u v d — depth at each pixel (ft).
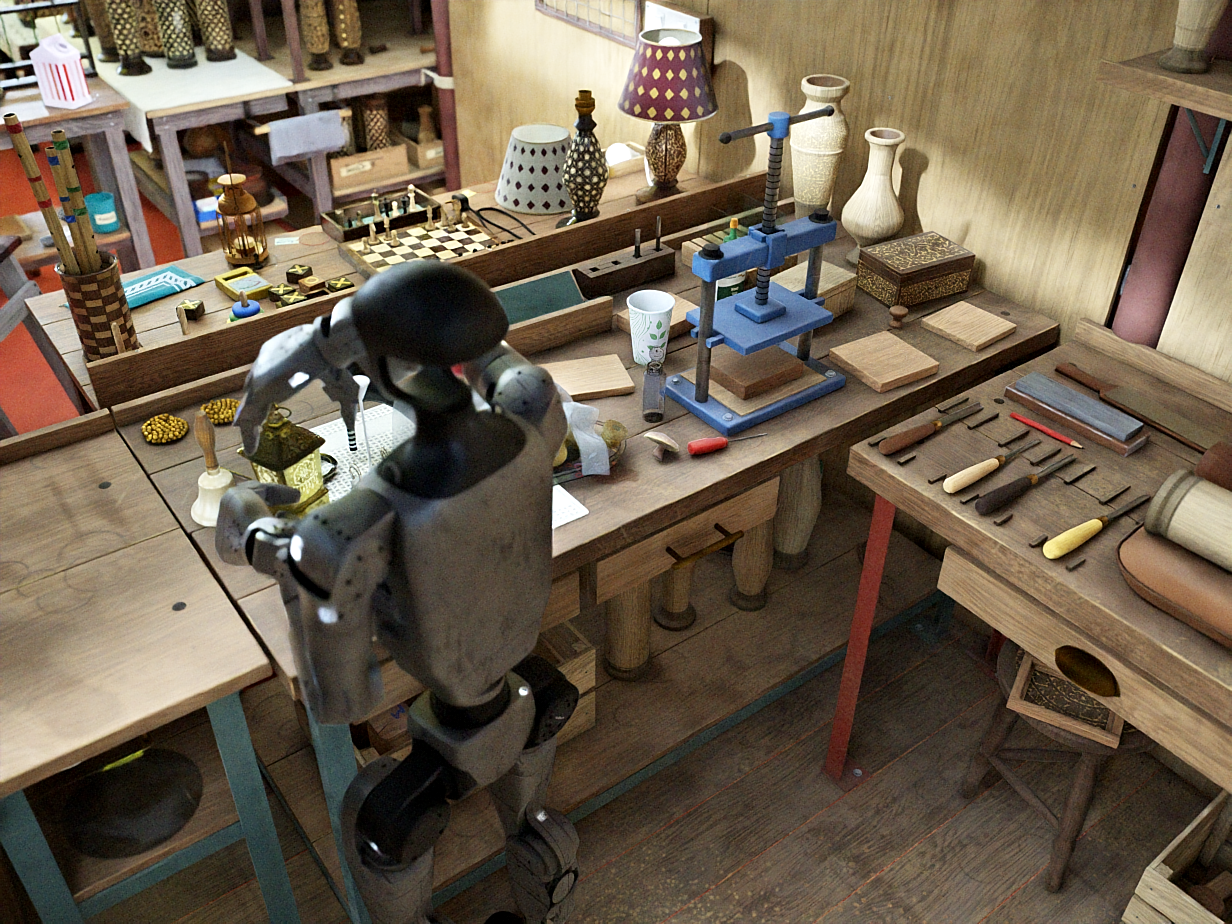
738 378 5.748
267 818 4.953
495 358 4.081
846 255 7.294
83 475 5.269
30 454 5.386
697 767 7.178
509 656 4.063
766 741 7.360
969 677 7.855
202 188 11.636
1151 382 6.232
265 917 6.280
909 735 7.420
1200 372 6.073
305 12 11.215
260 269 7.430
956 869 6.598
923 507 5.396
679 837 6.749
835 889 6.478
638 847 6.688
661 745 6.595
